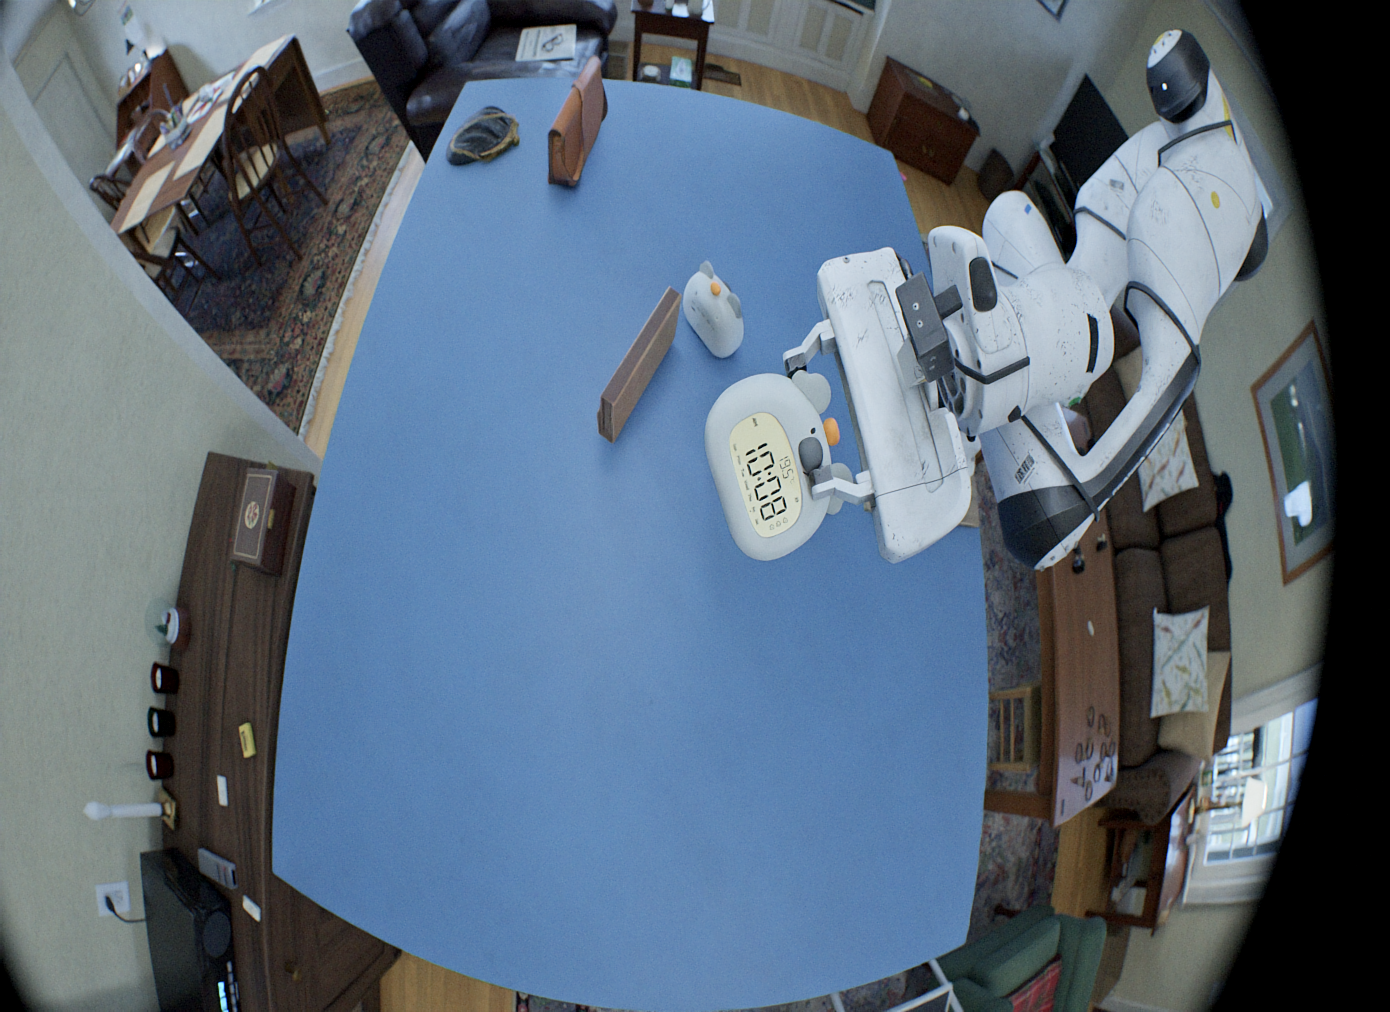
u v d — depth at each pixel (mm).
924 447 263
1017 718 1293
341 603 590
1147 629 929
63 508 333
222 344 1777
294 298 1843
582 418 685
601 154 872
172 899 352
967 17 1539
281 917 547
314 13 1957
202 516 714
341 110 2374
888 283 294
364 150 2186
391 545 620
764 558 344
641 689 573
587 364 713
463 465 660
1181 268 106
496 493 648
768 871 496
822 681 574
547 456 666
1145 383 159
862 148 940
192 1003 280
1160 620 879
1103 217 236
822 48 2286
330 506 634
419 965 1058
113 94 1505
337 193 2073
